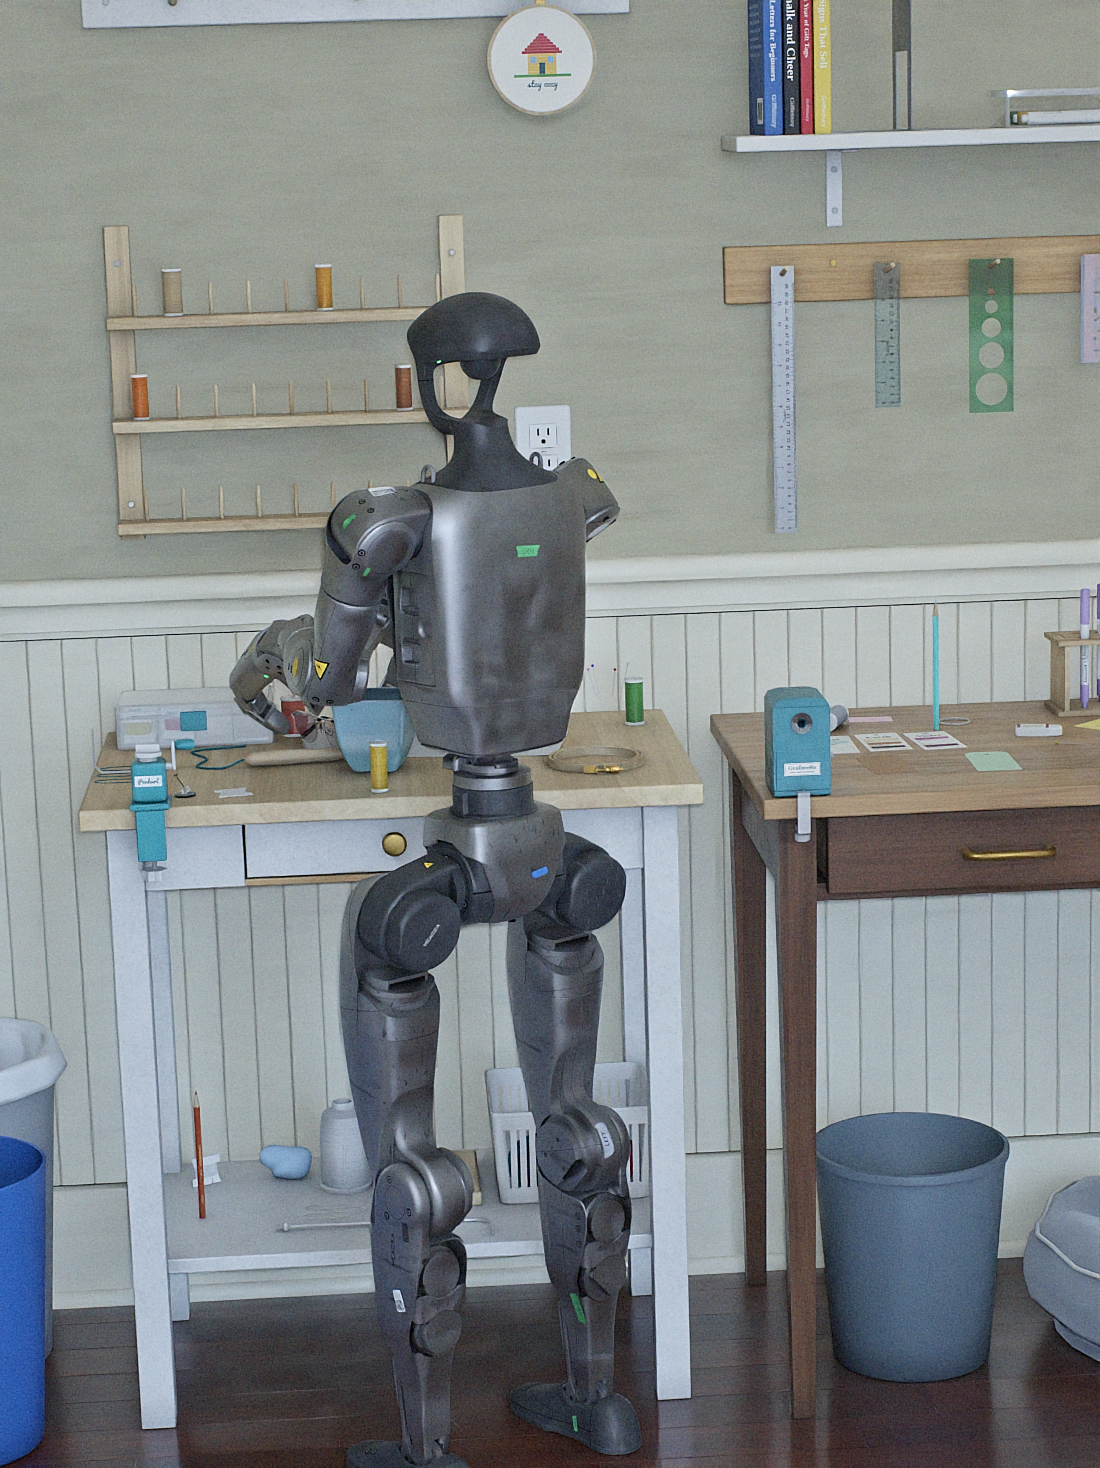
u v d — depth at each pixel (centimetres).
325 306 374.5
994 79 379.5
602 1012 399.9
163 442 381.4
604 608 387.8
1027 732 371.3
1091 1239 373.6
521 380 382.9
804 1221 354.9
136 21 369.6
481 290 380.3
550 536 325.4
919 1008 402.7
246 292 374.4
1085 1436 352.8
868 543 390.0
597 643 390.2
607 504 334.3
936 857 346.6
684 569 386.2
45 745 387.9
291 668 330.9
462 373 380.6
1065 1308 371.1
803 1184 354.0
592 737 373.6
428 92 375.2
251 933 394.8
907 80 367.3
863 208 381.6
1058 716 382.4
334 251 378.2
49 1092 376.5
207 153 374.8
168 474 382.2
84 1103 397.5
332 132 375.3
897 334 381.9
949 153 381.0
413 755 366.0
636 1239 364.5
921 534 390.2
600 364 383.2
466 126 376.3
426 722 329.0
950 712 387.1
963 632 393.1
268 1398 370.2
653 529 387.8
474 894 329.1
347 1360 380.7
